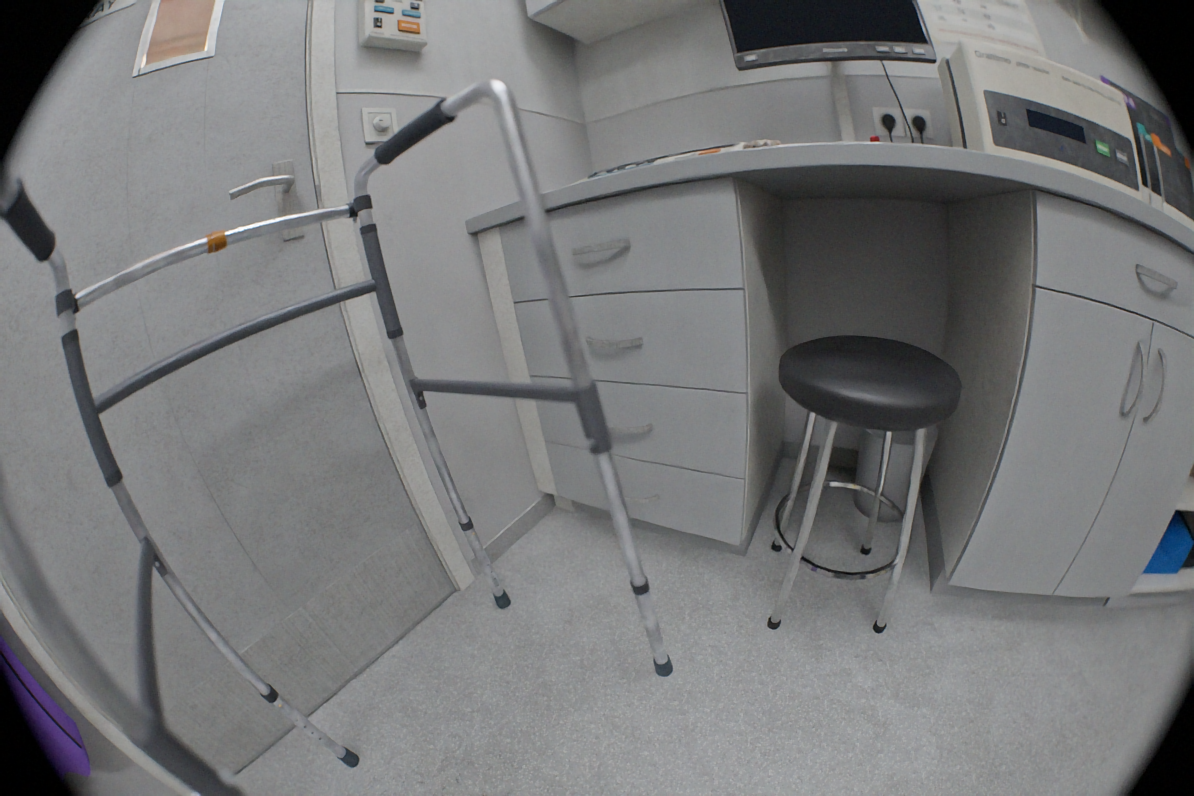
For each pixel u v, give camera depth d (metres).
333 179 0.548
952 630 0.540
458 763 0.519
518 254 0.830
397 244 0.708
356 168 0.586
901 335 0.906
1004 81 0.261
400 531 0.805
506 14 0.751
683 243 0.623
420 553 0.853
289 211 0.502
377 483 0.750
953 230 0.660
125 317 0.283
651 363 0.767
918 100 0.572
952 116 0.480
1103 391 0.258
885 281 0.874
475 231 0.838
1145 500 0.193
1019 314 0.371
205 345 0.328
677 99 0.947
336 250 0.593
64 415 0.188
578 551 1.053
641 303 0.721
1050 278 0.284
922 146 0.323
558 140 1.047
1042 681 0.304
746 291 0.619
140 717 0.058
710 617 0.781
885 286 0.880
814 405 0.513
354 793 0.420
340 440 0.672
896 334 0.915
